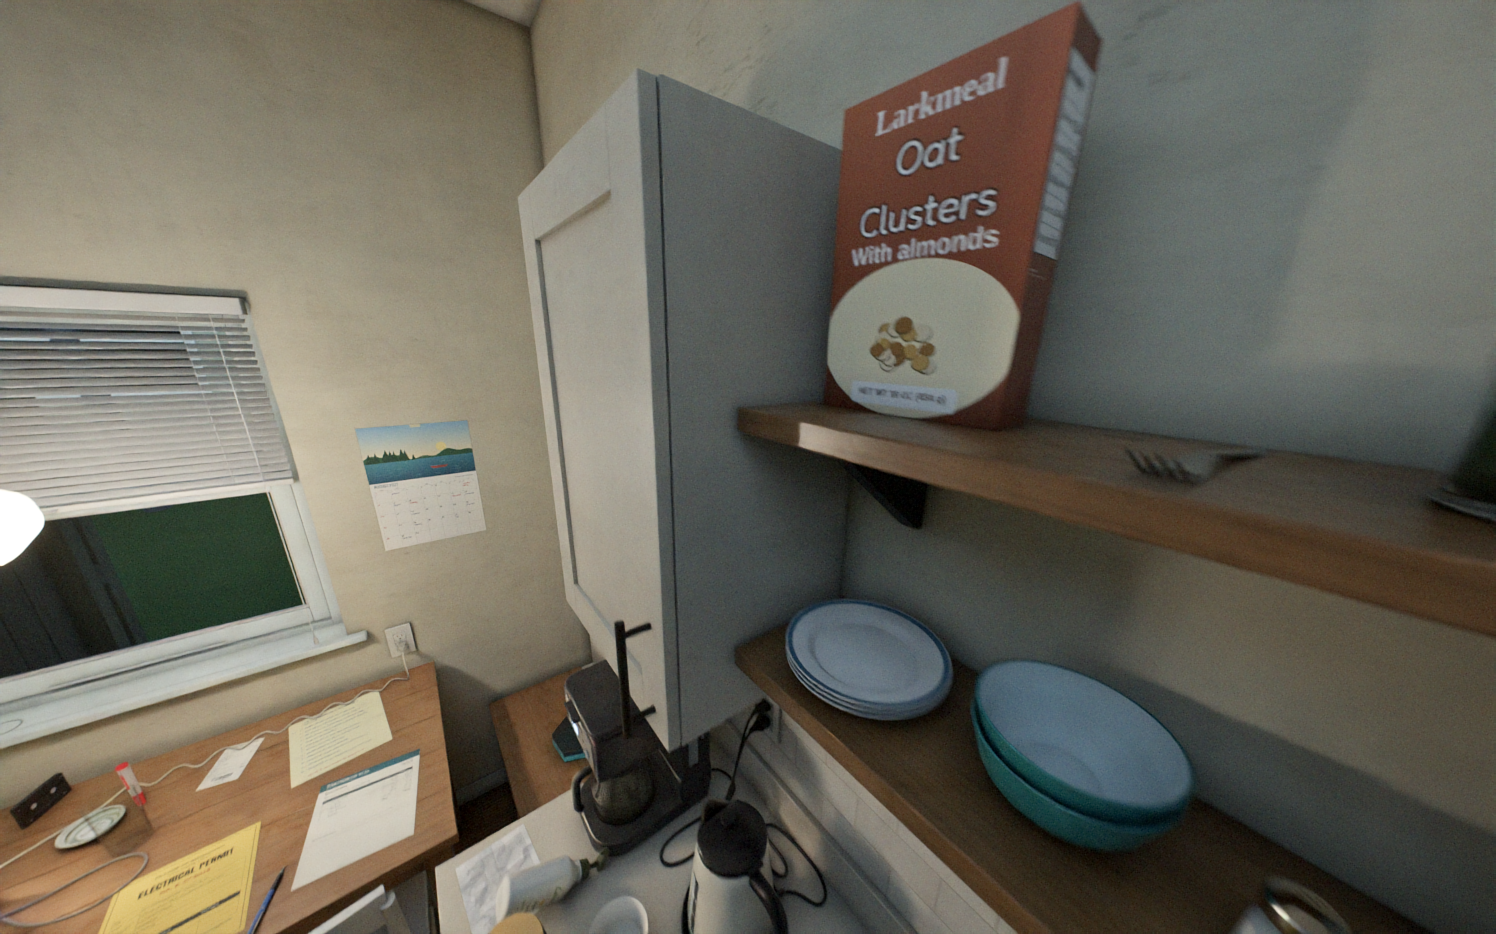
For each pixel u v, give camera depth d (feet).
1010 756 1.152
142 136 3.311
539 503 5.782
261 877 3.194
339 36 3.779
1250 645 1.175
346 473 4.511
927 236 1.279
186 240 3.550
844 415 1.459
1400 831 1.032
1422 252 0.889
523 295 5.091
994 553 1.673
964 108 1.149
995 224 1.142
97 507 3.588
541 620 6.195
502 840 2.980
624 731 1.808
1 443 3.257
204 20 3.353
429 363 4.710
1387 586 0.562
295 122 3.746
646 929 2.372
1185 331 1.172
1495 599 0.506
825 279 1.732
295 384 4.129
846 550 2.274
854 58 1.781
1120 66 1.184
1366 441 0.978
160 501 4.047
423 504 4.986
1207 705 1.264
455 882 2.748
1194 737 1.299
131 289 3.447
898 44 1.635
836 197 1.664
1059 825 1.091
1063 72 0.988
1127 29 1.162
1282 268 1.029
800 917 2.613
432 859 3.544
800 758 2.867
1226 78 1.047
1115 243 1.252
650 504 1.556
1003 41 1.062
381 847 3.394
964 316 1.240
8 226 3.074
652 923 2.573
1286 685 1.136
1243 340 1.095
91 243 3.289
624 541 1.910
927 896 2.198
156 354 3.599
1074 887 1.084
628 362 1.500
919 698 1.530
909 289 1.348
